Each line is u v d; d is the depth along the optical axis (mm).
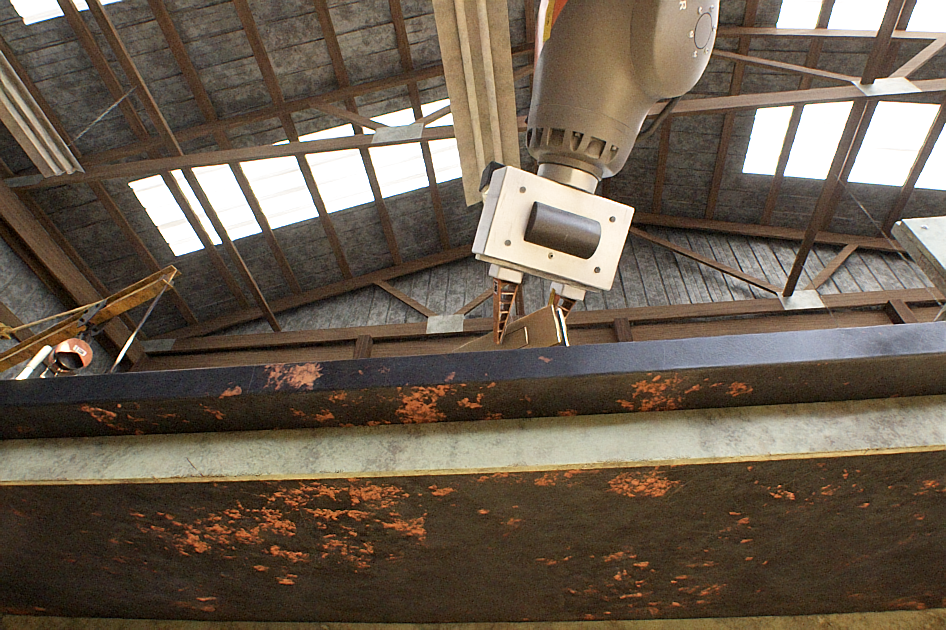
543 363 372
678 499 489
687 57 427
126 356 5852
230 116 4999
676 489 475
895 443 345
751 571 623
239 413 404
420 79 5075
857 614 739
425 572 647
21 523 583
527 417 397
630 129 468
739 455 355
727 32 4927
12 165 4700
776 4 4783
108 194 5115
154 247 5656
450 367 380
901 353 340
